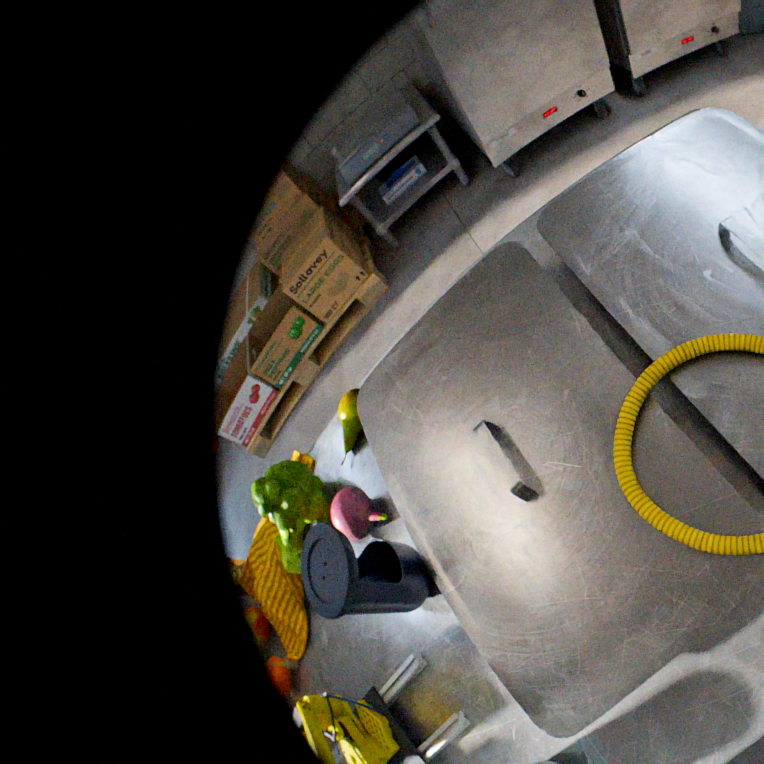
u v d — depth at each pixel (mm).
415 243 1742
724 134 596
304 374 1501
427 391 501
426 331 524
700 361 502
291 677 438
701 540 436
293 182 1121
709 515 460
